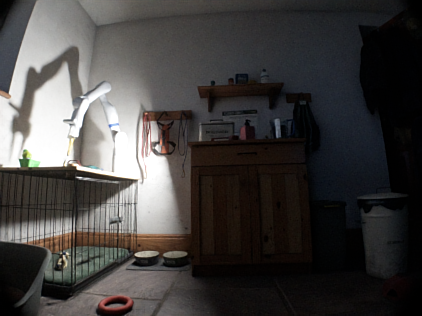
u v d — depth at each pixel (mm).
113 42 2076
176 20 2067
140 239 1695
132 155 1847
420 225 1494
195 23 2045
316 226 1288
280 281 1152
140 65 2001
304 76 1867
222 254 1266
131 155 1847
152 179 1797
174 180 1782
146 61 2004
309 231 1247
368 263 1111
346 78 1838
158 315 827
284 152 1342
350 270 1213
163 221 1728
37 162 1158
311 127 1687
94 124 1926
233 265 1275
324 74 1858
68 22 1687
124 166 1654
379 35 1685
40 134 1431
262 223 1282
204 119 1859
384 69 1392
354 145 1728
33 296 660
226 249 1270
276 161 1336
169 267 1425
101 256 1419
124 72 2000
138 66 2001
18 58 1216
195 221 1305
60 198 1610
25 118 1299
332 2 1878
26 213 1275
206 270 1280
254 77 1897
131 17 2066
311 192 1688
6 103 1148
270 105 1813
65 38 1666
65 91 1696
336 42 1908
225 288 1095
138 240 1695
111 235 1715
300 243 1245
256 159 1346
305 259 1220
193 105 1890
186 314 839
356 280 1060
